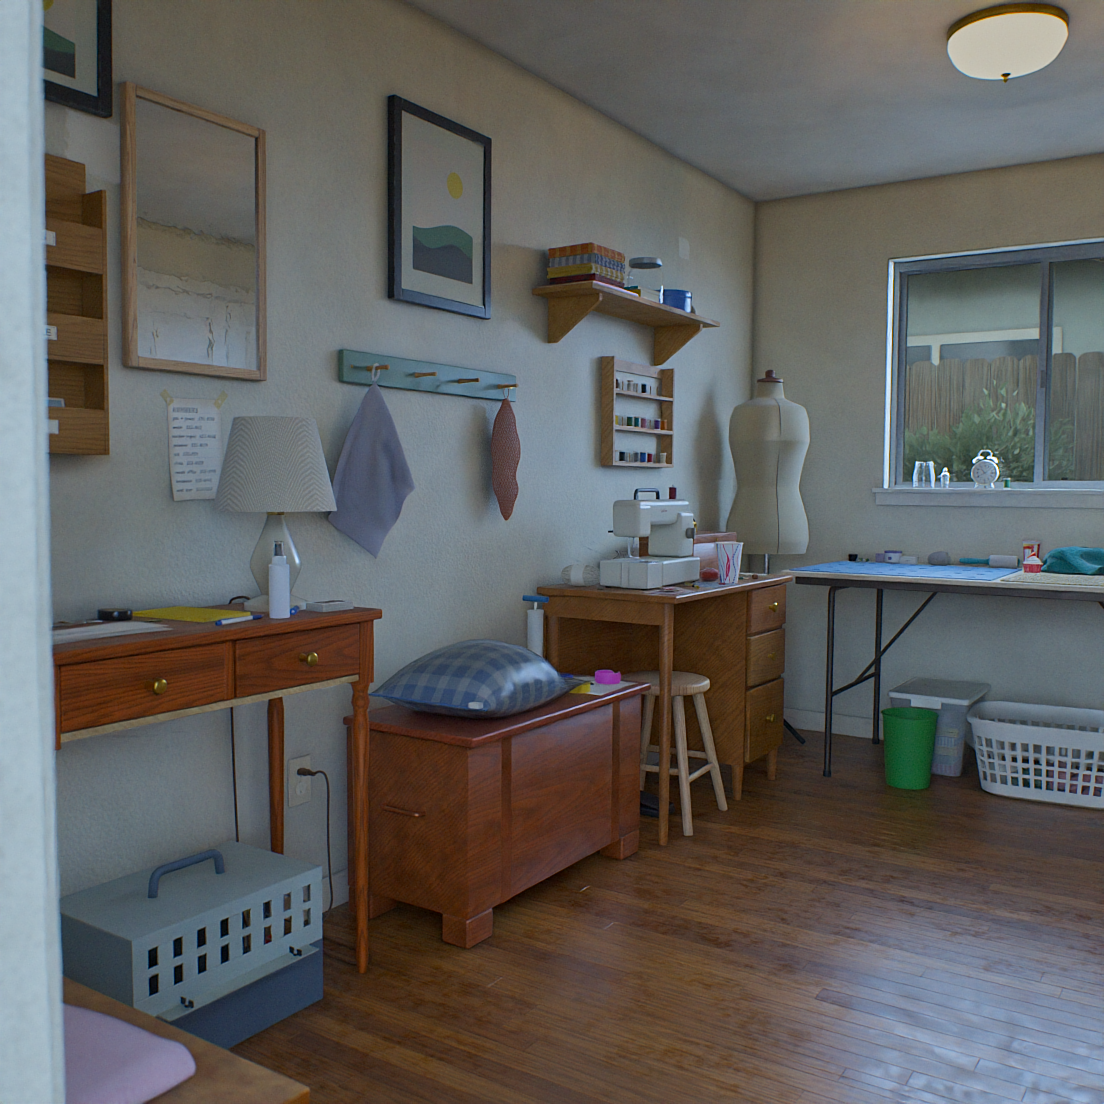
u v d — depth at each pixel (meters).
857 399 4.534
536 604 3.192
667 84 3.354
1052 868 2.993
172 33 2.198
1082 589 3.393
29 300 0.611
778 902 2.745
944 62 3.149
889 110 3.560
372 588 2.775
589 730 2.862
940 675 4.398
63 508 2.042
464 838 2.437
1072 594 3.446
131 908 1.958
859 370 4.523
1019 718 3.974
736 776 3.638
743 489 4.361
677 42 3.033
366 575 2.754
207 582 2.334
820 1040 2.052
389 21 2.738
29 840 0.624
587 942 2.496
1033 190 4.113
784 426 4.295
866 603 4.555
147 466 2.195
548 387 3.422
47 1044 0.638
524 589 3.355
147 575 2.205
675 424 4.177
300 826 2.594
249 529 2.426
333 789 2.684
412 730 2.489
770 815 3.478
